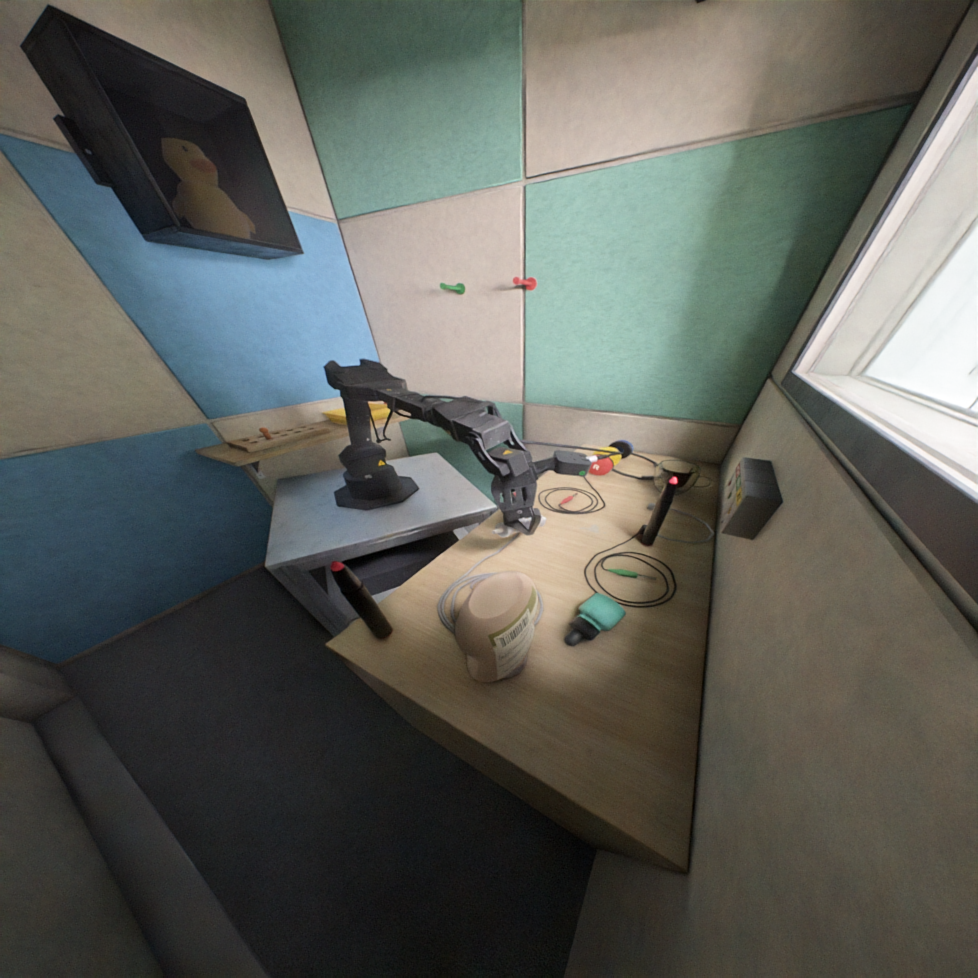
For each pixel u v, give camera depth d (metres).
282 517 0.727
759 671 0.249
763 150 0.549
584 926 0.417
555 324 0.885
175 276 0.747
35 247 0.591
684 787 0.268
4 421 0.627
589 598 0.412
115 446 0.761
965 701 0.109
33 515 0.696
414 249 0.930
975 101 0.346
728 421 0.842
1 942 0.349
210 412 0.888
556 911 0.476
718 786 0.240
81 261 0.640
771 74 0.501
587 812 0.262
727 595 0.398
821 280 0.617
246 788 0.605
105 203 0.636
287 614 0.975
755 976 0.145
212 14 0.664
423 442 1.481
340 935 0.457
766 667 0.242
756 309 0.680
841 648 0.175
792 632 0.227
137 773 0.625
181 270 0.751
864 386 0.427
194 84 0.587
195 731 0.691
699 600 0.452
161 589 0.935
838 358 0.522
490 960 0.439
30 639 0.755
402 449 1.548
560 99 0.617
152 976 0.411
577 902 0.483
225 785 0.609
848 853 0.127
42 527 0.712
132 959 0.414
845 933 0.116
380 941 0.453
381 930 0.461
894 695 0.135
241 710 0.729
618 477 0.829
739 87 0.521
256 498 1.067
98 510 0.774
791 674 0.209
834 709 0.163
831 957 0.118
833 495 0.249
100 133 0.558
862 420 0.256
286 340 0.980
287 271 0.922
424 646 0.387
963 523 0.137
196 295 0.786
